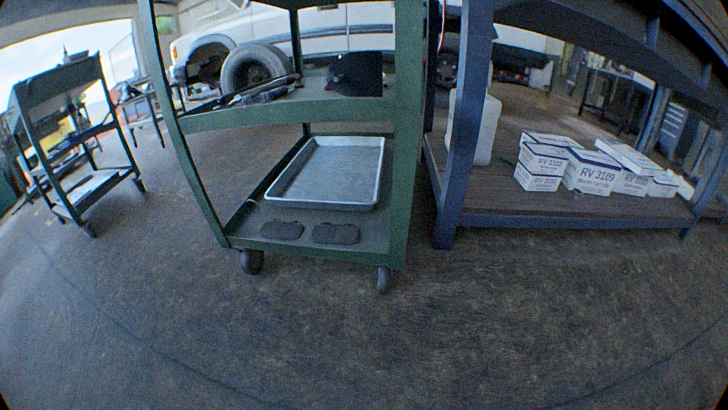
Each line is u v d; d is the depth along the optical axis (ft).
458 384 1.180
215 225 1.542
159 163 4.567
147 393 0.942
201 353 1.329
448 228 2.013
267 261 2.146
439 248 2.177
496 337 1.412
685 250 1.425
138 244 2.272
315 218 1.920
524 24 1.924
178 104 14.784
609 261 1.737
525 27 2.077
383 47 5.927
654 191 1.780
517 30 4.786
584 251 1.930
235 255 2.202
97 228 2.514
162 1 13.035
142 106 16.473
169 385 1.054
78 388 0.673
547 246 2.079
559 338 1.269
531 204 1.878
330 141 3.147
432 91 3.107
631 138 6.258
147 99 4.535
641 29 0.774
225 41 5.930
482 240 2.256
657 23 0.608
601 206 1.771
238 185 3.375
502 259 2.023
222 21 5.582
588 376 0.939
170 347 1.310
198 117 1.046
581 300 1.479
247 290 1.860
